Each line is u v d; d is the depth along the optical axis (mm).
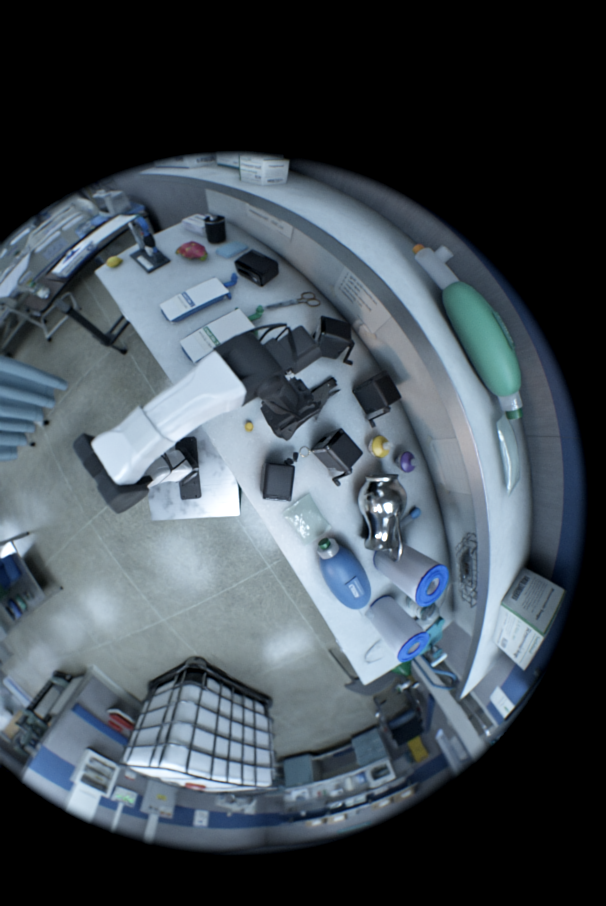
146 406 210
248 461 590
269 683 1865
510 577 212
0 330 1042
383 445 493
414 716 1427
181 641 1782
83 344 1323
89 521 1602
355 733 2216
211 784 782
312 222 126
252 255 389
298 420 370
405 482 578
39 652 2088
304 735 2168
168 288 490
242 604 1674
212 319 514
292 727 2095
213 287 466
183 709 1233
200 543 1590
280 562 1594
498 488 185
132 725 1587
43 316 1153
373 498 483
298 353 237
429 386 386
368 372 524
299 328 223
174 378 554
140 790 857
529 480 173
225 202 281
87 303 1230
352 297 395
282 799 1485
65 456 1510
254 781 789
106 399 1418
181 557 1618
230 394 214
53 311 1224
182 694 1400
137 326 521
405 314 156
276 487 485
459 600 604
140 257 439
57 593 1662
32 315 1209
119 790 682
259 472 594
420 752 1084
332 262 332
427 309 146
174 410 210
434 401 399
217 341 505
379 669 731
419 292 141
